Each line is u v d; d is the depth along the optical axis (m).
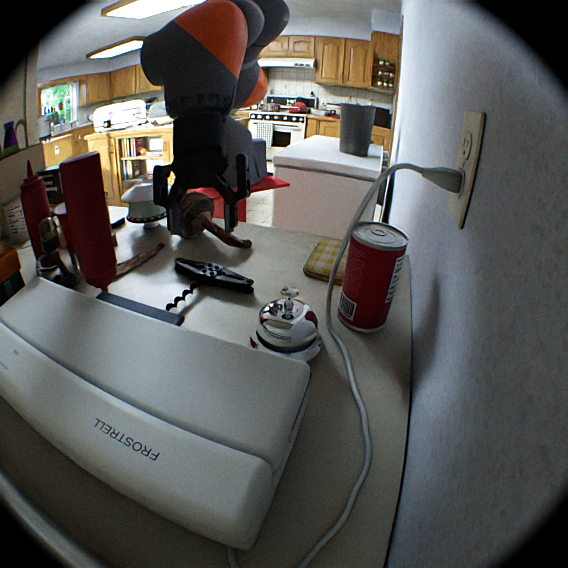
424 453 0.212
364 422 0.281
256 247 0.559
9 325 0.262
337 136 3.321
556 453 0.065
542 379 0.092
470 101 0.234
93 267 0.354
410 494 0.203
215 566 0.166
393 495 0.222
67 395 0.191
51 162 3.151
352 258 0.358
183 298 0.412
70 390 0.195
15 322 0.266
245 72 0.786
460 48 0.246
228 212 0.414
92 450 0.161
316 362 0.351
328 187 1.512
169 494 0.148
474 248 0.217
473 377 0.170
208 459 0.170
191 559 0.168
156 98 5.355
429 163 0.479
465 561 0.083
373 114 1.520
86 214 0.315
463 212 0.247
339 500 0.221
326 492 0.228
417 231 0.529
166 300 0.426
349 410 0.299
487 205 0.195
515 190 0.145
